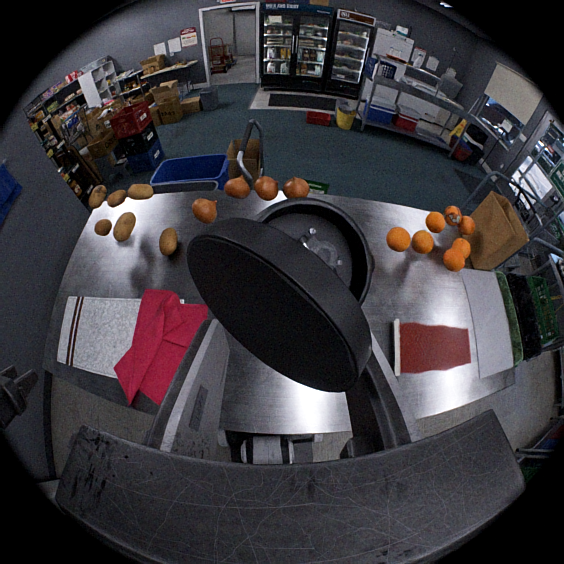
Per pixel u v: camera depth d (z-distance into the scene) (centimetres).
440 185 227.8
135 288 57.9
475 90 223.7
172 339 51.2
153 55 251.5
